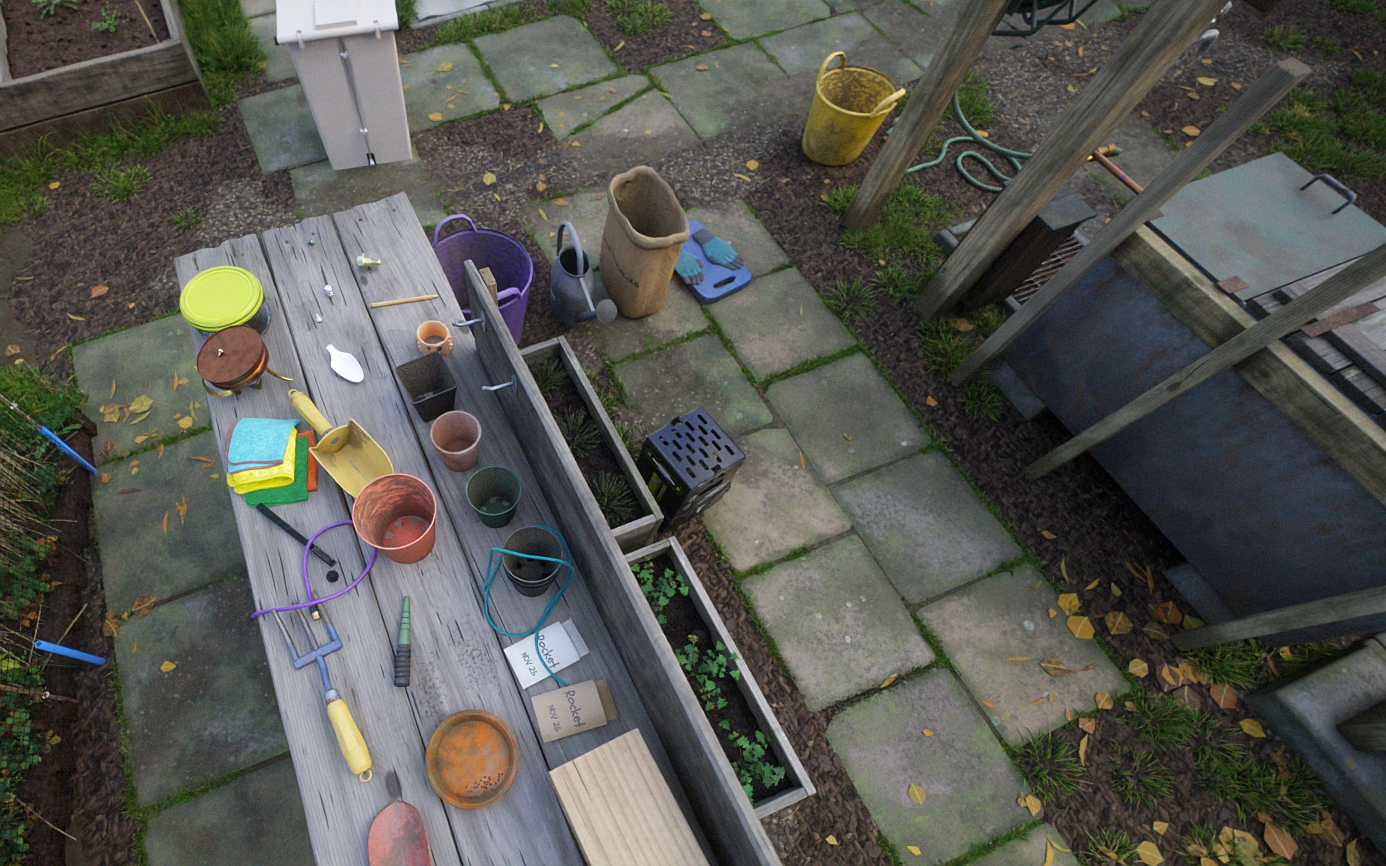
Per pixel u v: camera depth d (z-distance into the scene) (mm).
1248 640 1663
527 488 982
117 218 2445
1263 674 1633
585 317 2005
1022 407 1964
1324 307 1195
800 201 2383
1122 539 1795
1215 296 1380
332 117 2320
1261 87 1169
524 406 864
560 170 2484
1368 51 2658
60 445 1815
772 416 1994
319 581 929
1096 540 1796
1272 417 1395
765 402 2018
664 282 2017
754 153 2499
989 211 1808
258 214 2432
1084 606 1719
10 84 2356
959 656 1670
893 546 1803
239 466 976
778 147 2510
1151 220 1470
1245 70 2628
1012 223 1762
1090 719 1590
